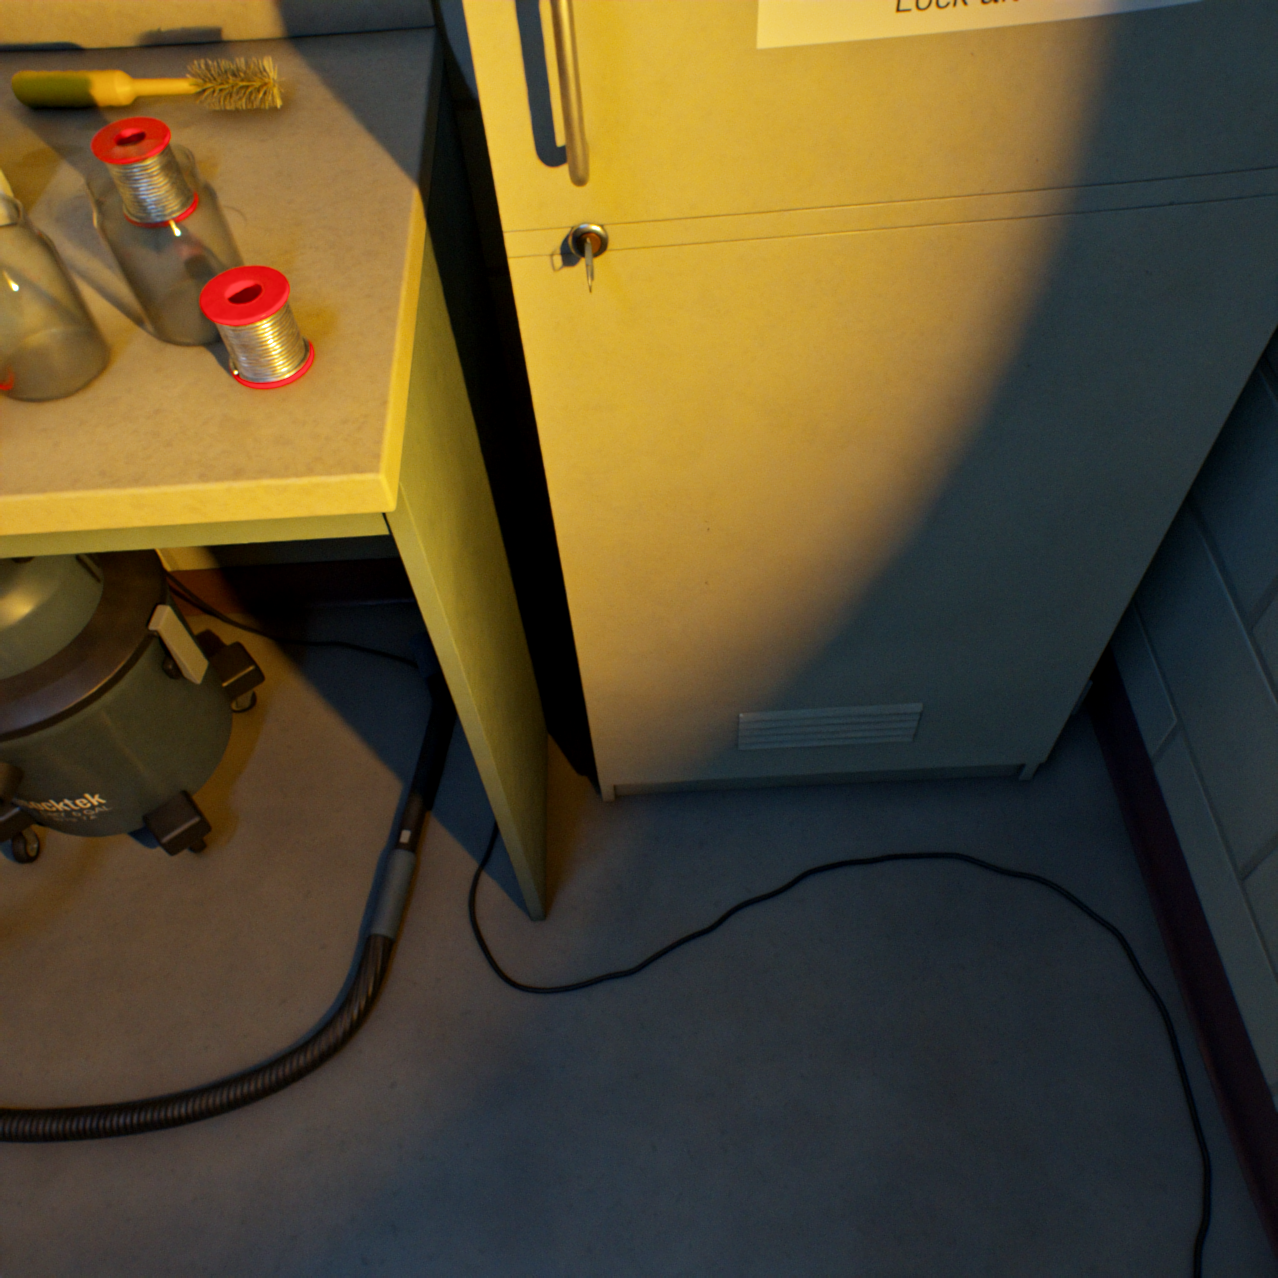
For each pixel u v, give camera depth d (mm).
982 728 1393
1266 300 859
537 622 1603
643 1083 1364
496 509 1253
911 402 934
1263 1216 1245
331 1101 1377
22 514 755
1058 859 1492
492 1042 1404
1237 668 1224
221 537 832
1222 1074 1313
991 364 903
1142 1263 1228
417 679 1726
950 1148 1302
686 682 1286
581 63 693
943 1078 1345
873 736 1401
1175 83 717
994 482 1019
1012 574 1134
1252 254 825
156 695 1373
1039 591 1159
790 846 1526
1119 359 903
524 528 1515
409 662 1738
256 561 1740
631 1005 1418
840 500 1032
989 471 1007
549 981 1443
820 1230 1263
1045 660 1268
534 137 732
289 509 757
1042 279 836
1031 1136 1304
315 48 1053
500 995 1437
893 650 1243
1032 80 711
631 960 1451
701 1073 1366
